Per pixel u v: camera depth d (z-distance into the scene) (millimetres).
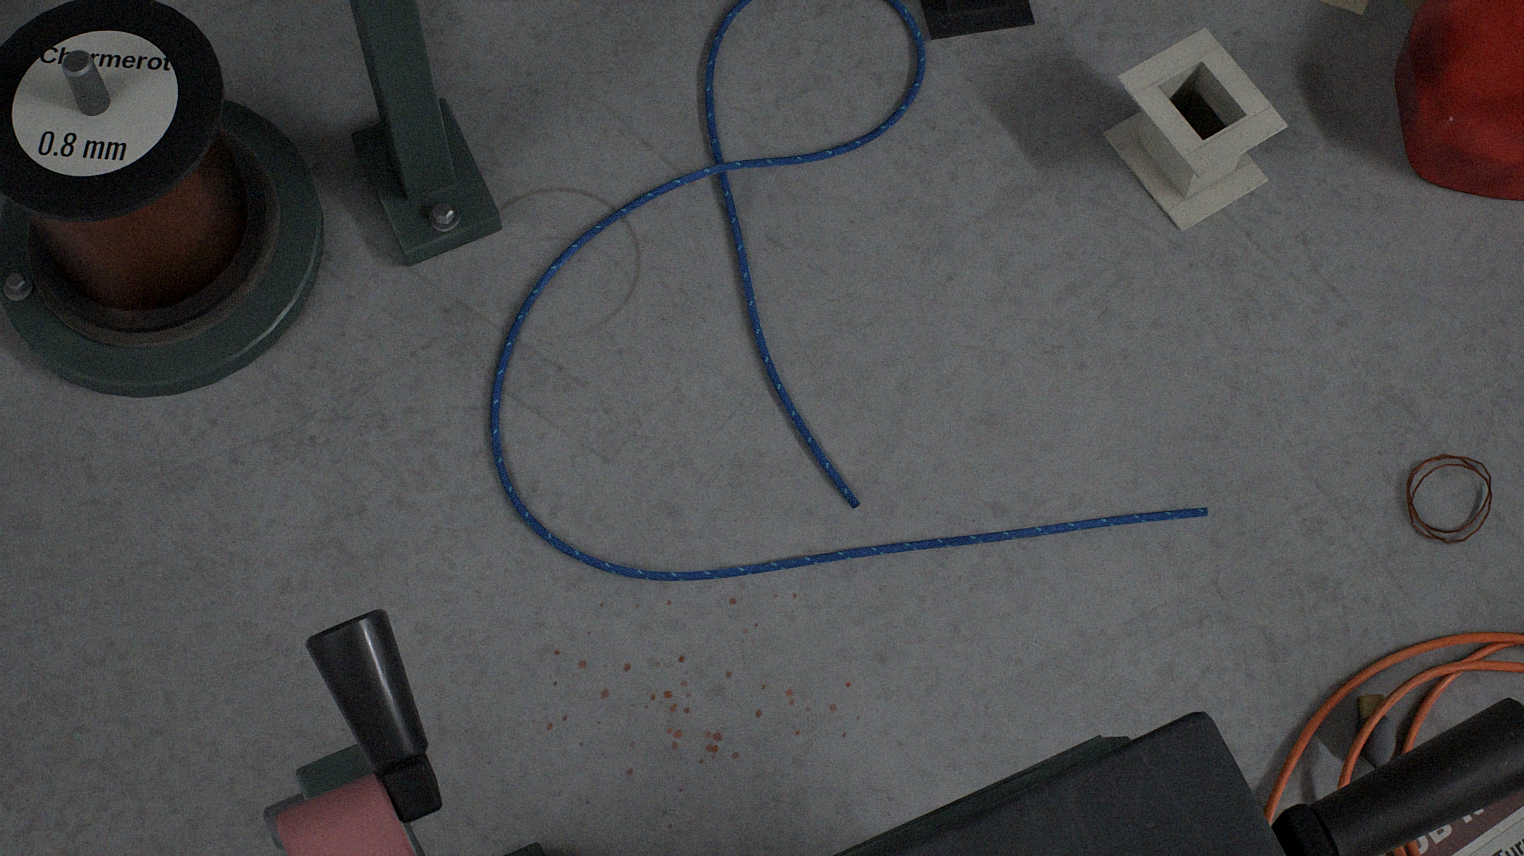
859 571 873
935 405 900
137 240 846
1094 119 951
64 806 837
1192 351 909
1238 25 970
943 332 913
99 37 842
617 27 970
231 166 881
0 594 870
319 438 896
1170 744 592
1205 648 860
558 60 964
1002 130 949
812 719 850
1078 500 884
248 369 908
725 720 850
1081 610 866
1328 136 948
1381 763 832
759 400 901
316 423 898
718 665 859
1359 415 898
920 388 903
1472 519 878
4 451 894
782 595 869
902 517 882
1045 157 944
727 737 847
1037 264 924
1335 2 973
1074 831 583
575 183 940
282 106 956
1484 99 904
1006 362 907
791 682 856
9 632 864
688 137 948
